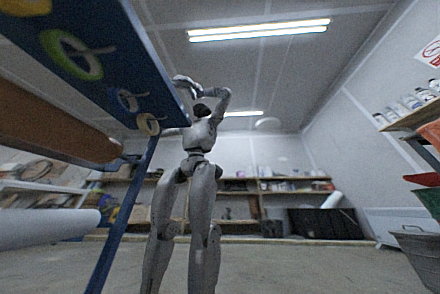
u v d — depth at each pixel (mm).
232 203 2492
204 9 1381
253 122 3190
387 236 1339
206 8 1374
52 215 320
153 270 498
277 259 1098
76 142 364
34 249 1360
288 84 2214
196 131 787
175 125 676
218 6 1361
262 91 2346
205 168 582
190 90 695
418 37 1176
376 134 1563
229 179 2622
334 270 903
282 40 1635
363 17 1438
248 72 2019
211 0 1321
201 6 1361
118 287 706
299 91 2346
